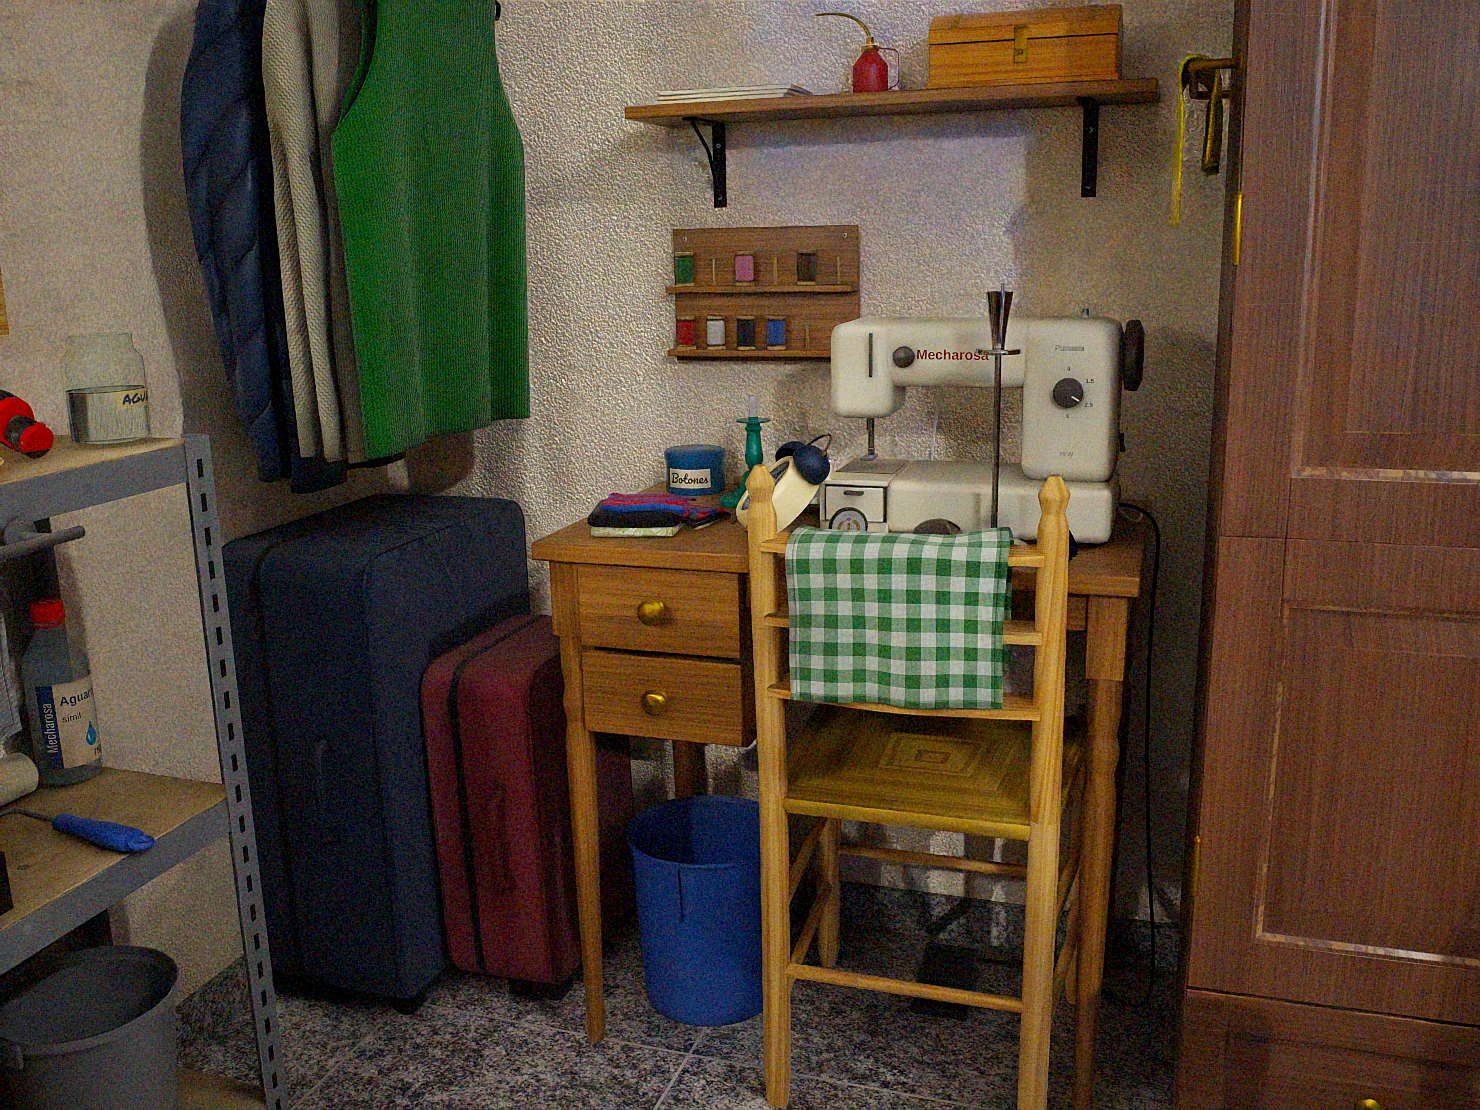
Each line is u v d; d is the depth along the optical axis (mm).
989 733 1824
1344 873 1346
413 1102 1767
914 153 1898
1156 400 1867
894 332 1658
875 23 1874
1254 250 1241
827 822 2016
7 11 1506
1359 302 1222
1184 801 1984
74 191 1619
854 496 1672
